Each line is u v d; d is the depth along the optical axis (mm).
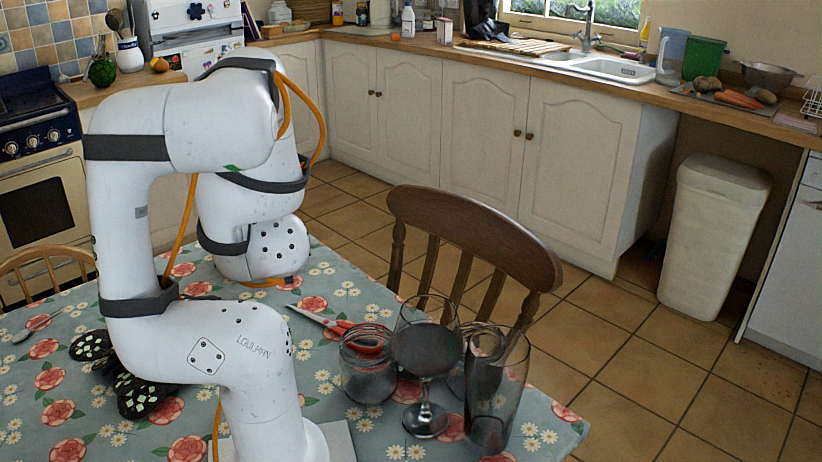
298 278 1031
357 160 3472
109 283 420
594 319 2079
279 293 986
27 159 1826
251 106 404
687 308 2060
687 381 1733
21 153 1801
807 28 1746
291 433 507
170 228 2409
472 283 2328
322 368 808
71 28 2249
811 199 1505
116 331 429
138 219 442
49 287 2056
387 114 3016
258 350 443
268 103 424
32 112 1783
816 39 1736
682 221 1940
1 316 898
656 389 1712
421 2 3212
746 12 1902
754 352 1835
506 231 1011
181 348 435
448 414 723
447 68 2553
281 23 3136
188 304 463
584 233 2287
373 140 3191
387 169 3267
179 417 709
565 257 2470
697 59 1985
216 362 437
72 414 697
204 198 545
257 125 408
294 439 514
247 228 621
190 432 685
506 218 1014
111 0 2335
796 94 1853
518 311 2143
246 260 614
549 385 1765
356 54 3031
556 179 2302
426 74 2673
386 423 710
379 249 2595
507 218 1014
